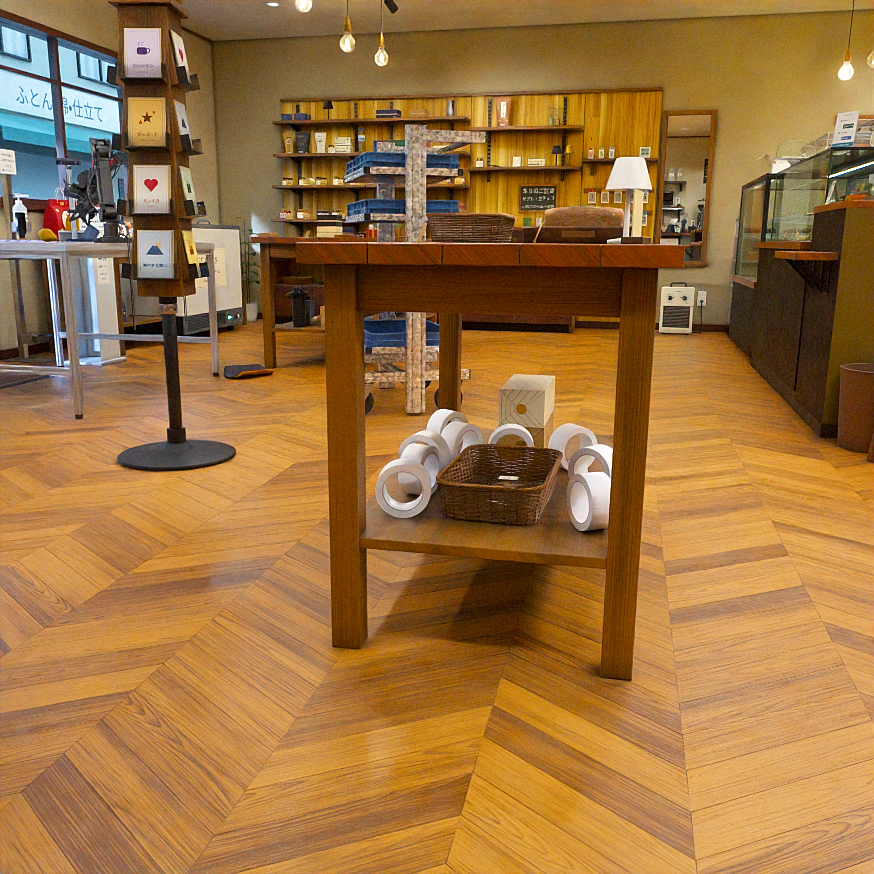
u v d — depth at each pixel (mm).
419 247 1358
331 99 7540
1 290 5304
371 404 3682
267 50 7620
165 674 1491
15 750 1267
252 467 2850
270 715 1364
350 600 1565
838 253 3227
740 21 6743
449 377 2383
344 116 7573
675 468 2872
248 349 5920
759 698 1424
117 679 1473
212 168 7870
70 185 3940
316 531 2228
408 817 1125
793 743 1297
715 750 1278
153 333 6348
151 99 2642
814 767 1238
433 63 7329
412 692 1436
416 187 3480
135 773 1214
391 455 3021
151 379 4627
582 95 7098
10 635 1633
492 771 1224
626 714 1374
